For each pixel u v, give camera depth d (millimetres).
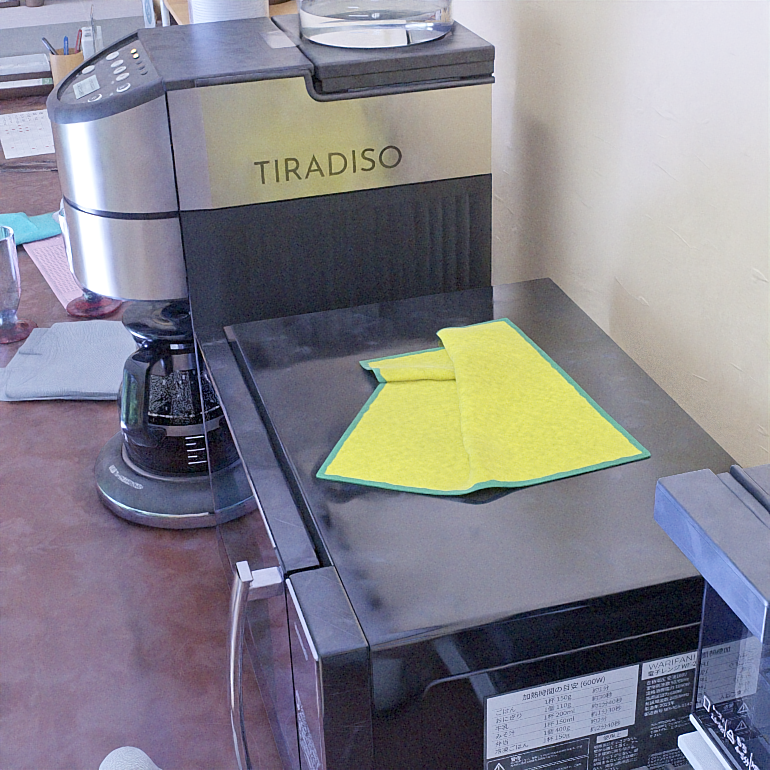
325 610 776
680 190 1054
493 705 792
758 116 923
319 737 773
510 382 1008
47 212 2143
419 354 1065
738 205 969
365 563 816
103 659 1144
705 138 1001
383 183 1205
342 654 744
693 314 1066
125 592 1229
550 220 1337
